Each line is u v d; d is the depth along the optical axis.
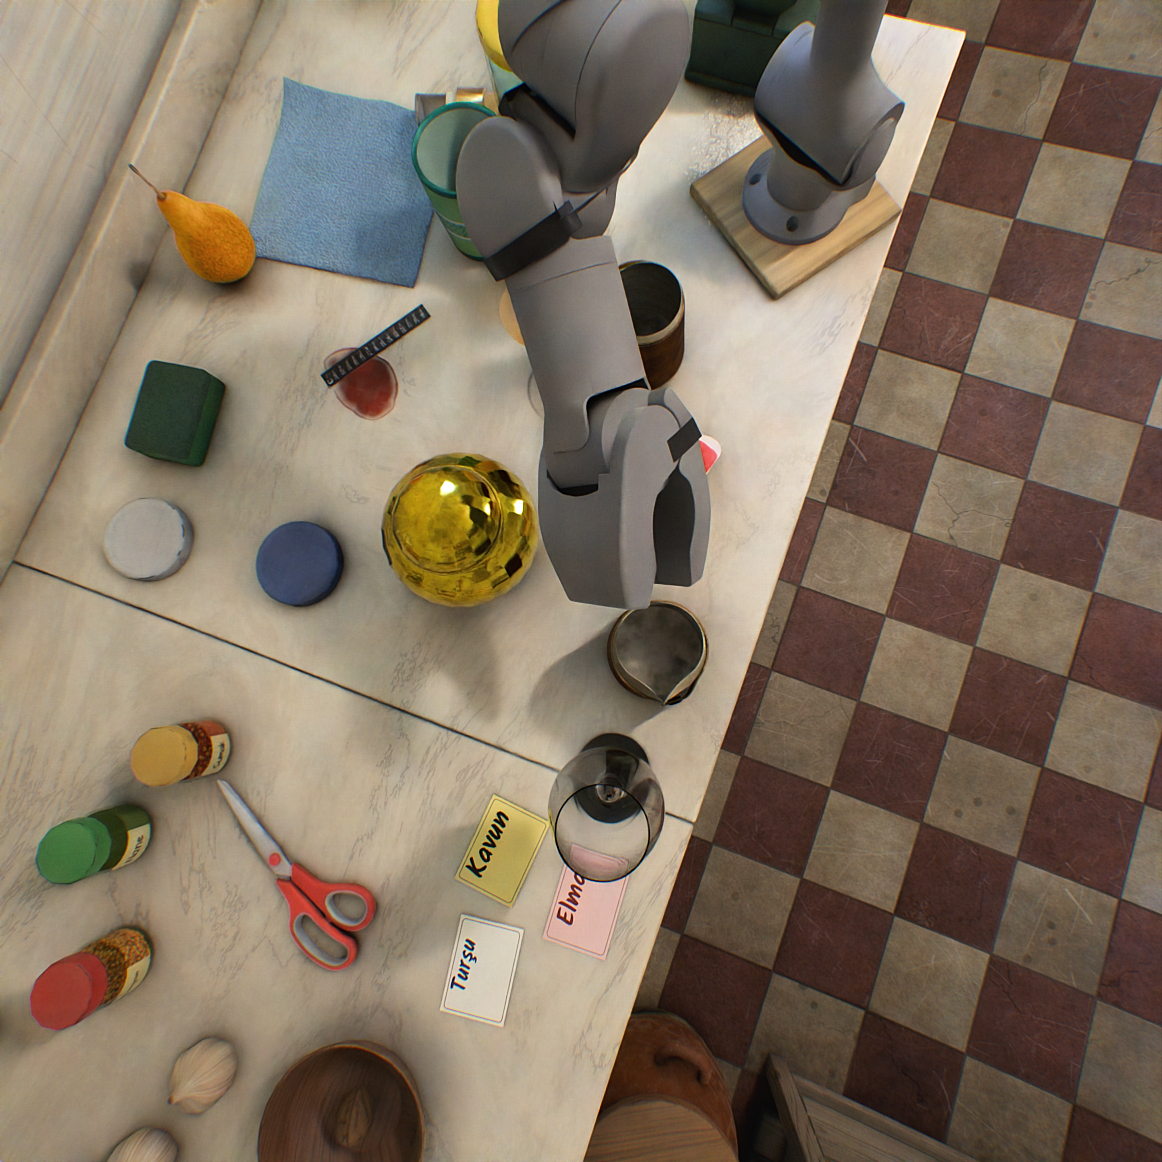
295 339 0.684
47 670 0.655
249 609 0.650
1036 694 1.402
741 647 0.616
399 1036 0.592
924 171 1.565
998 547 1.445
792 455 0.636
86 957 0.562
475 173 0.334
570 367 0.361
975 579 1.439
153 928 0.617
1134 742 1.379
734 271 0.663
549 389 0.374
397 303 0.682
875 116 0.514
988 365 1.497
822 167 0.562
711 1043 1.355
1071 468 1.457
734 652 0.616
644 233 0.674
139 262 0.690
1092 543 1.434
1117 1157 1.293
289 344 0.683
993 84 1.580
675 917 1.390
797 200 0.615
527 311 0.359
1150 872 1.347
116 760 0.639
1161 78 1.556
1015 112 1.568
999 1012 1.332
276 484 0.665
